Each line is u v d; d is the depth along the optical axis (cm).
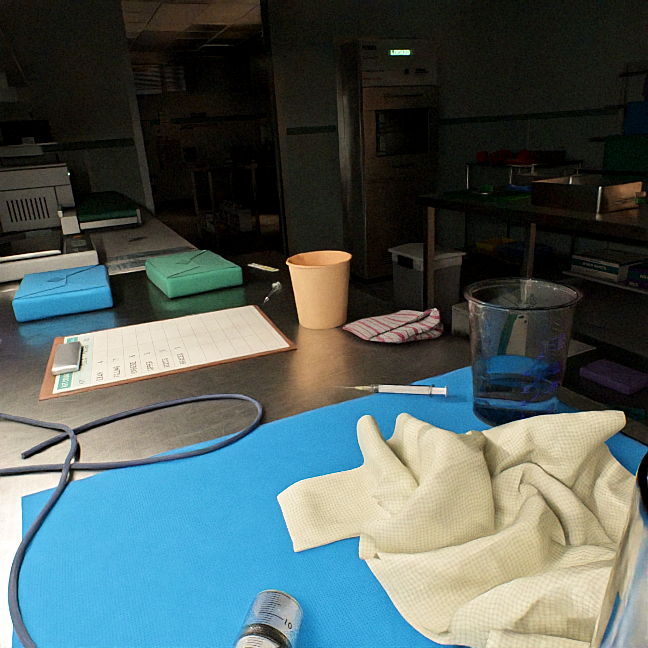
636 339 291.1
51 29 310.2
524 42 439.2
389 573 32.3
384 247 416.6
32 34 307.0
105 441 52.8
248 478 45.6
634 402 189.3
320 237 421.5
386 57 372.5
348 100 389.6
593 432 35.6
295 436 51.4
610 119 384.1
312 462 47.2
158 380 65.6
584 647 23.7
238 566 36.0
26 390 65.2
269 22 360.3
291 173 396.7
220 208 642.3
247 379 64.3
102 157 340.6
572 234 411.9
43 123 291.0
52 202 205.4
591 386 202.6
